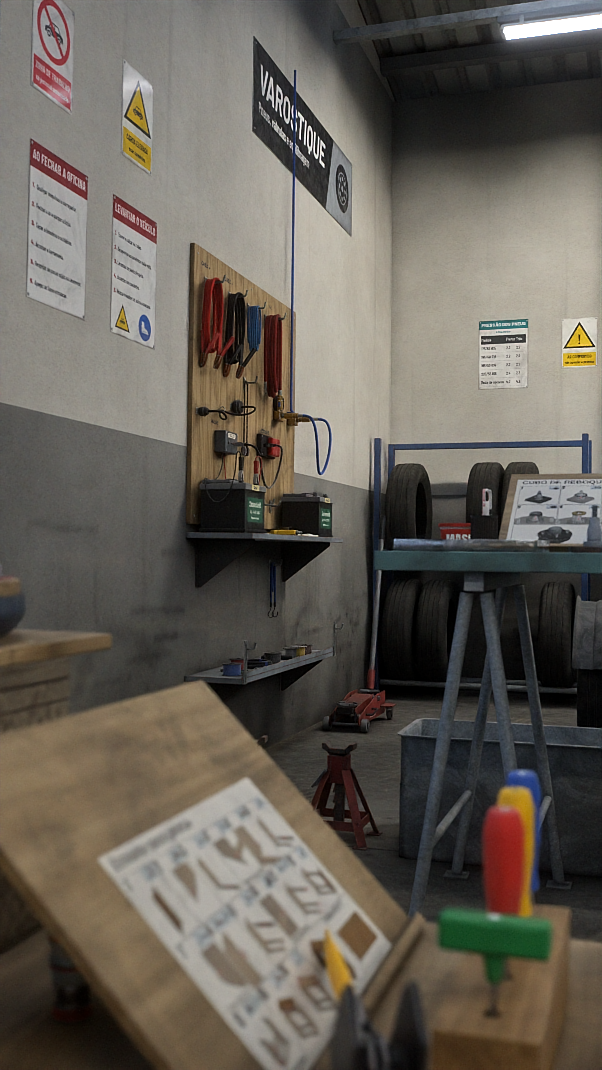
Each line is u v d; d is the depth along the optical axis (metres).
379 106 6.266
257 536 3.625
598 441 6.158
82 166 2.971
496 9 5.067
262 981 0.785
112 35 3.128
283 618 4.647
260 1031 0.736
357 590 5.832
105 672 3.119
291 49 4.710
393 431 6.548
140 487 3.330
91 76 3.012
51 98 2.808
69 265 2.907
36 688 1.049
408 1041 0.632
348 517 5.648
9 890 0.997
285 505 4.488
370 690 5.300
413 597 5.957
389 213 6.516
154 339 3.414
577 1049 0.802
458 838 2.693
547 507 2.524
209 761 1.002
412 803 2.845
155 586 3.435
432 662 5.846
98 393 3.071
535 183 6.305
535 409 6.277
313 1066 0.743
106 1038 0.813
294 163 4.654
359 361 5.849
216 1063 0.676
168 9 3.494
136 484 3.304
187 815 0.893
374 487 6.046
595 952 1.003
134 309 3.279
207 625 3.844
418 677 6.081
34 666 1.045
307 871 0.976
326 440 5.255
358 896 1.015
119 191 3.182
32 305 2.735
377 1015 0.862
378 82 6.242
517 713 5.501
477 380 6.390
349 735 4.787
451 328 6.447
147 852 0.805
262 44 4.354
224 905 0.827
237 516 3.632
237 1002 0.743
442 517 6.439
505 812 0.763
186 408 3.659
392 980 0.934
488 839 0.765
